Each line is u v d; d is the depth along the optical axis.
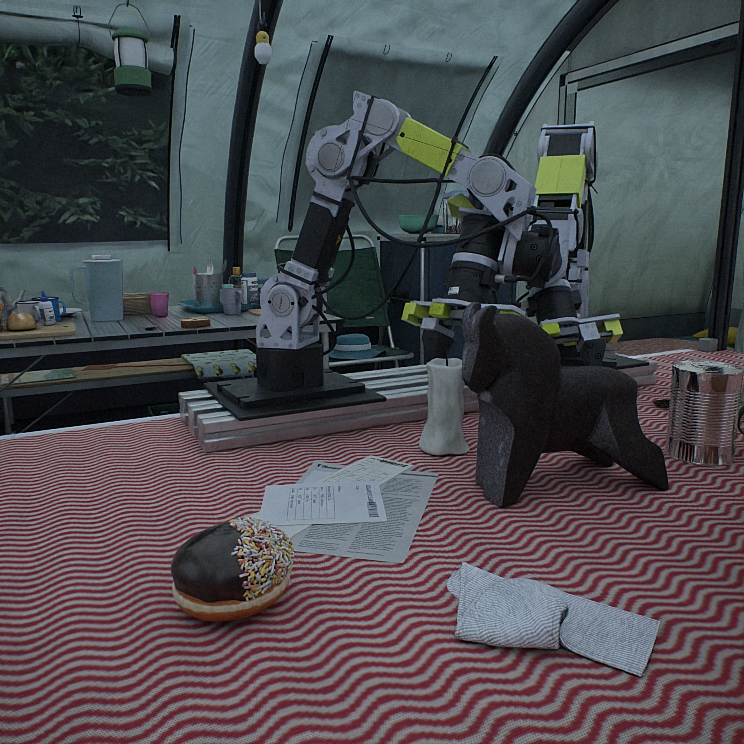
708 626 0.456
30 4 2.249
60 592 0.506
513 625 0.431
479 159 0.758
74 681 0.406
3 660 0.426
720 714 0.374
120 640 0.446
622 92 3.393
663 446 0.828
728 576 0.521
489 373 0.641
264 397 0.865
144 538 0.593
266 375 0.908
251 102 2.795
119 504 0.667
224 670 0.415
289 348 0.886
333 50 2.773
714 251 4.825
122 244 3.097
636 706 0.381
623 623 0.454
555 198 0.962
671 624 0.459
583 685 0.399
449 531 0.602
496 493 0.653
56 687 0.401
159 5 2.410
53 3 2.264
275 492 0.693
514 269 0.791
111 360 3.297
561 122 3.167
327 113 3.038
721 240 1.413
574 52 3.047
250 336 2.125
